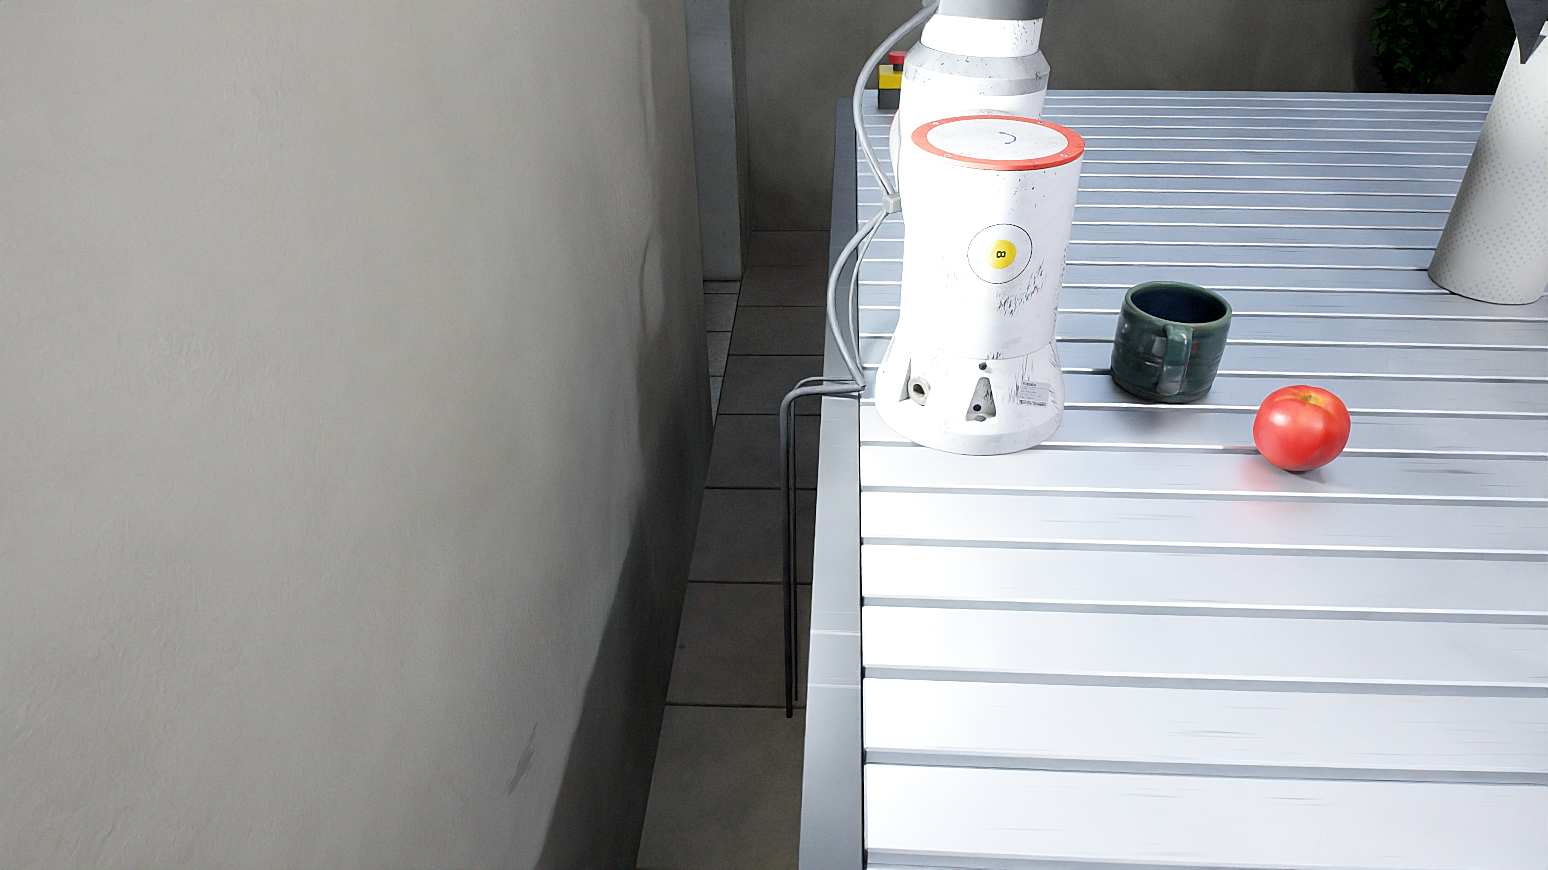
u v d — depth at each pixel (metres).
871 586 0.571
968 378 0.662
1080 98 1.513
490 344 0.721
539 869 0.856
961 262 0.620
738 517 1.962
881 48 0.689
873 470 0.670
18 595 0.292
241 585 0.410
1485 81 2.552
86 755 0.320
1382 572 0.569
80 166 0.315
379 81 0.533
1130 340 0.726
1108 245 1.000
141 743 0.347
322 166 0.473
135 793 0.344
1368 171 1.189
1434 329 0.829
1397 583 0.560
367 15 0.517
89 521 0.322
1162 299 0.764
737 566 1.835
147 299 0.350
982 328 0.642
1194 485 0.646
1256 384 0.756
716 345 2.587
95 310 0.324
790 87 3.003
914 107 0.721
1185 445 0.687
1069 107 1.469
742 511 1.978
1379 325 0.837
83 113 0.316
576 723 0.985
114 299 0.333
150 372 0.352
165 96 0.357
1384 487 0.639
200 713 0.382
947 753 0.470
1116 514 0.622
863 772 0.476
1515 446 0.676
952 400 0.670
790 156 3.132
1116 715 0.485
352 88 0.502
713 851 1.329
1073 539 0.602
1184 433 0.700
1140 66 2.907
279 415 0.439
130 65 0.338
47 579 0.304
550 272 0.877
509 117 0.756
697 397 1.913
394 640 0.561
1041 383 0.675
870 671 0.521
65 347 0.311
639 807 1.334
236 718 0.406
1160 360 0.713
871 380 0.775
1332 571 0.571
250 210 0.414
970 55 0.685
